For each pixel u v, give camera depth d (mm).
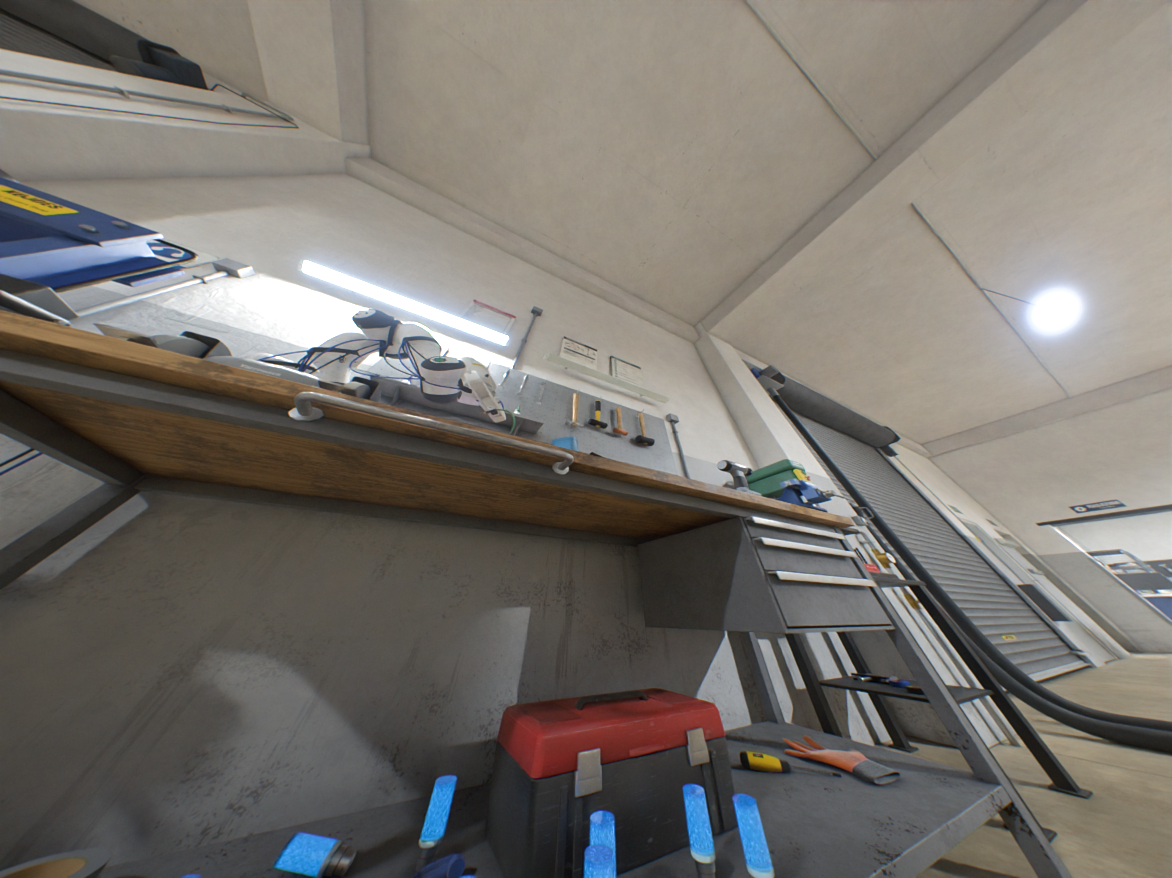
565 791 419
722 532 853
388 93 2294
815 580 748
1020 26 2027
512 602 890
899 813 520
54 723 472
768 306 3495
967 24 2024
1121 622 4340
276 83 2030
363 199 2268
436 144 2543
